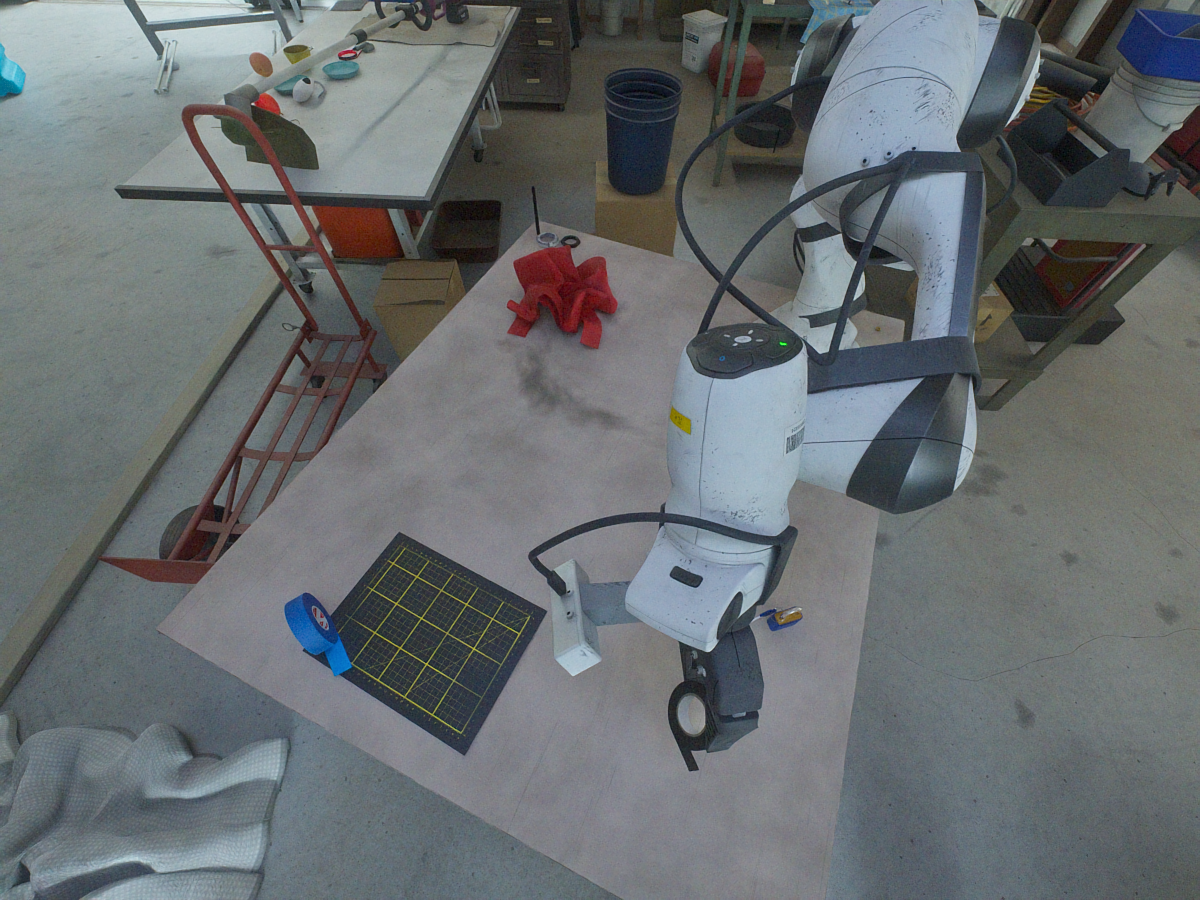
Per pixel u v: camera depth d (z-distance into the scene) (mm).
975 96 433
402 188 1512
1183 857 1235
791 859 604
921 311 329
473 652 730
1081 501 1819
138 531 1675
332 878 1182
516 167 3108
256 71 1930
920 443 289
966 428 295
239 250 2569
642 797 637
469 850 1218
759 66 3617
